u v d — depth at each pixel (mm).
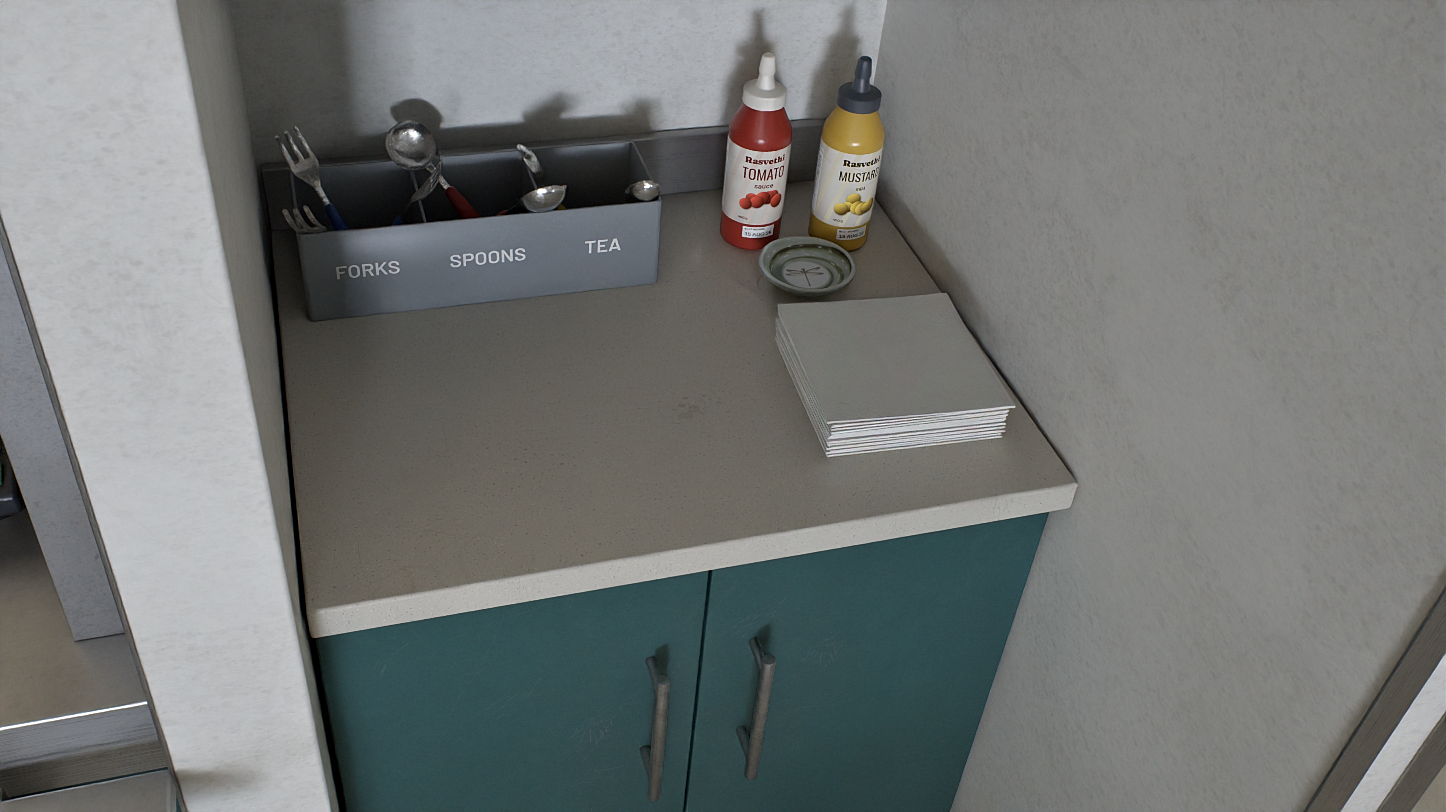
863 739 1338
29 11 595
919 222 1379
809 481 1113
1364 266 799
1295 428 876
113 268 687
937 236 1343
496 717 1145
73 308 694
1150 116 981
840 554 1138
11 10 593
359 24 1239
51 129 632
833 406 1126
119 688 930
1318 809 913
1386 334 790
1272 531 911
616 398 1176
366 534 1031
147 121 643
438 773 1171
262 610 872
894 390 1150
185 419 759
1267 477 909
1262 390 902
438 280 1235
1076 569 1168
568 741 1197
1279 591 912
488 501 1068
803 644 1206
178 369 736
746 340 1254
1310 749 903
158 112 641
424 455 1103
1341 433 836
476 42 1283
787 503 1092
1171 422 1006
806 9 1363
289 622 886
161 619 851
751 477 1112
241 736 945
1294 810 928
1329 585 864
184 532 811
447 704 1115
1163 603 1047
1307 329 853
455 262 1227
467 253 1225
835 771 1362
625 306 1280
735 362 1227
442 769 1169
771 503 1090
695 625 1143
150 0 607
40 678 932
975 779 1428
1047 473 1143
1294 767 922
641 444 1133
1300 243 849
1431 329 757
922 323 1227
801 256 1351
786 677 1231
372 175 1272
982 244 1255
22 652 947
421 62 1280
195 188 672
